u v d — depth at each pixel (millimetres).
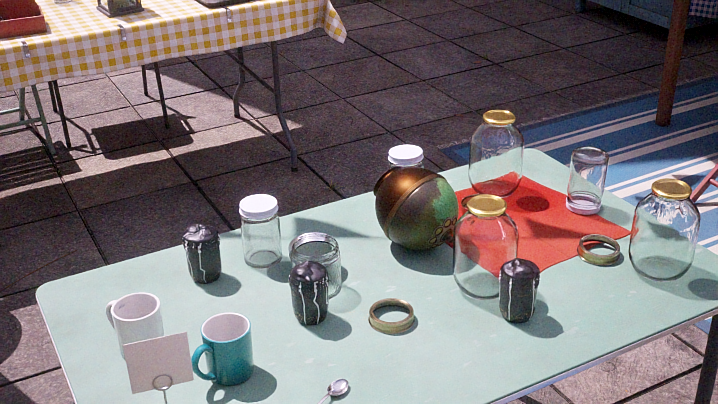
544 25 5318
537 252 1738
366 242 1788
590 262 1697
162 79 4672
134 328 1428
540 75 4589
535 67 4694
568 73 4605
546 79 4537
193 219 3354
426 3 5782
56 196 3544
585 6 5638
